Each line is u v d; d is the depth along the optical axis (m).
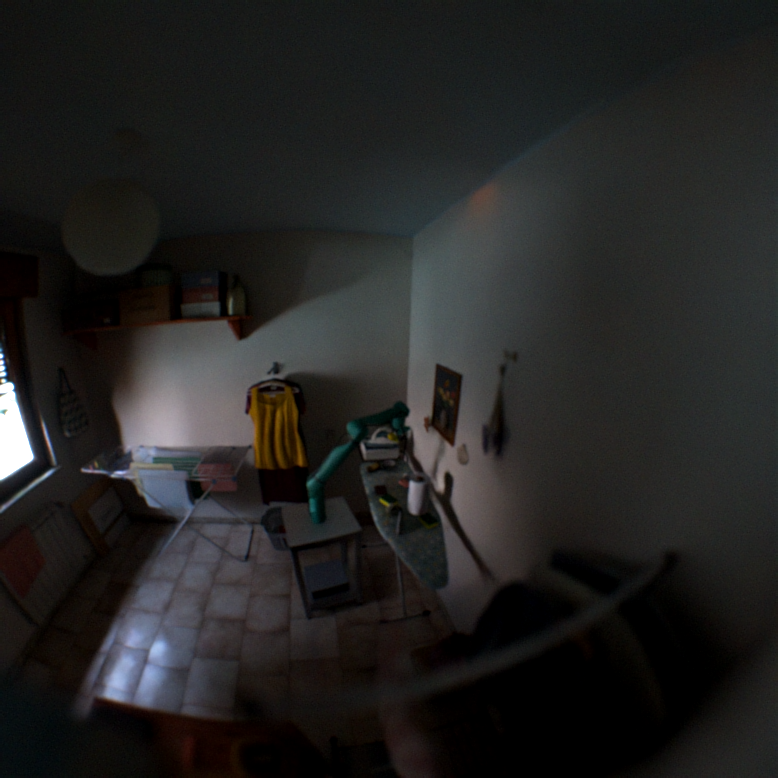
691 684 0.181
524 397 1.007
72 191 0.693
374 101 0.613
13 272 0.890
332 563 1.870
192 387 2.086
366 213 1.664
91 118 0.376
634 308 0.537
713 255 0.314
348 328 2.255
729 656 0.172
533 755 0.300
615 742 0.169
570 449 0.776
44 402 1.316
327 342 2.248
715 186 0.260
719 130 0.195
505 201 0.987
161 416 2.075
